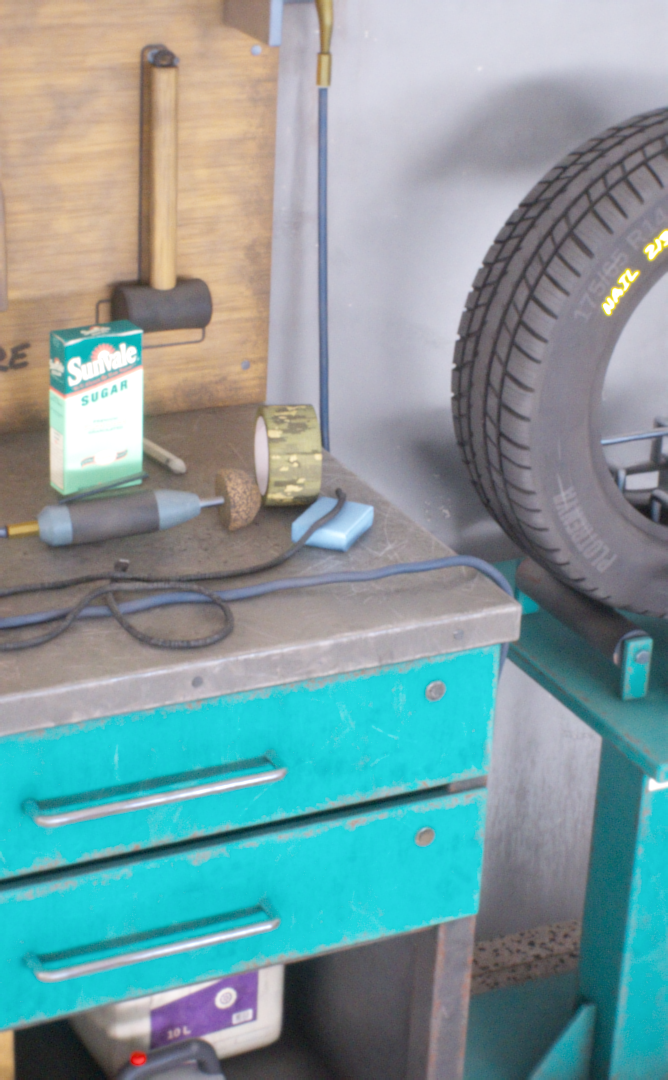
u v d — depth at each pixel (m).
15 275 2.472
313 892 2.233
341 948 2.302
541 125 2.733
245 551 2.280
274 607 2.164
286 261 2.650
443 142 2.682
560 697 2.554
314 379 2.729
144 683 2.035
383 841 2.248
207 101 2.494
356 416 2.776
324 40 2.489
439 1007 2.381
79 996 2.154
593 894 2.829
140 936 2.158
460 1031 2.408
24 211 2.448
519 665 2.629
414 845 2.268
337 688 2.149
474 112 2.685
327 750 2.172
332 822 2.211
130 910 2.141
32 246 2.468
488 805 3.118
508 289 2.379
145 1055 2.503
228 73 2.492
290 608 2.164
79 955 2.135
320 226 2.562
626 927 2.769
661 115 2.431
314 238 2.654
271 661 2.088
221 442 2.551
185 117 2.489
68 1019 2.766
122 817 2.096
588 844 3.231
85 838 2.086
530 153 2.742
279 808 2.174
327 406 2.625
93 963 2.096
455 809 2.274
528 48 2.684
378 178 2.662
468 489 2.895
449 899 2.317
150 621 2.125
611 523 2.464
